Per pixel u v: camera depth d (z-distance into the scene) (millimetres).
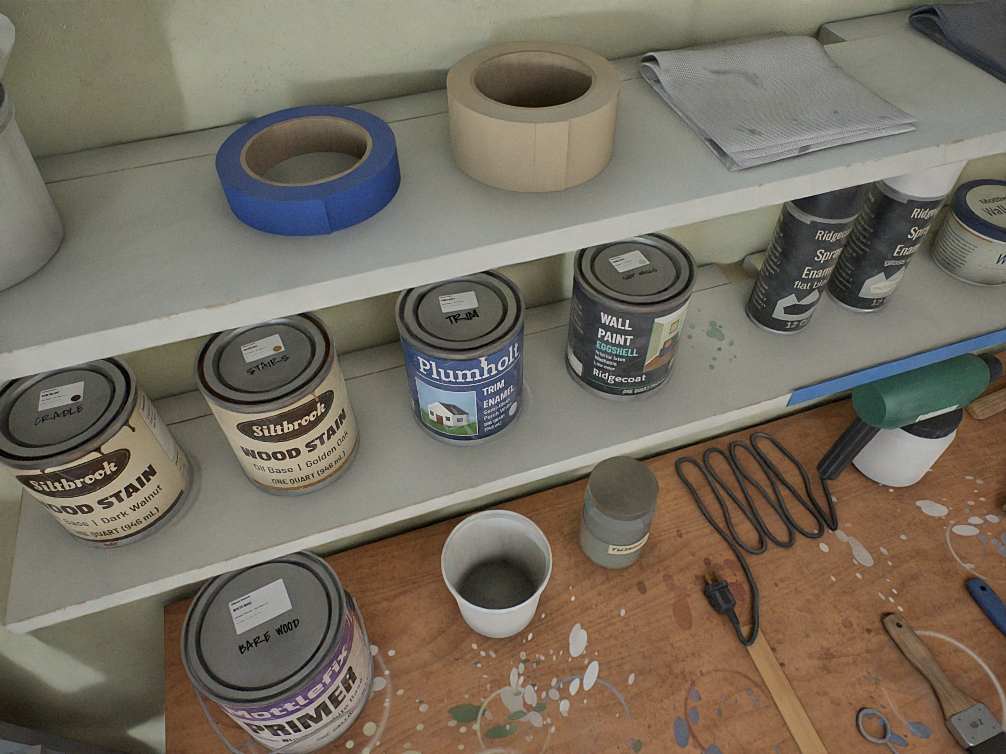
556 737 813
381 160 423
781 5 582
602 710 832
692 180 449
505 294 579
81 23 431
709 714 827
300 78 498
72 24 430
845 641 882
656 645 882
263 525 577
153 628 980
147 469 538
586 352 634
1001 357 1199
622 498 853
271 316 393
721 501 1011
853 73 543
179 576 551
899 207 640
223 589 738
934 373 886
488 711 832
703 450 1078
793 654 872
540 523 998
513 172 433
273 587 739
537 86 485
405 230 417
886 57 560
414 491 597
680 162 463
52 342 359
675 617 905
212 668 684
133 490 534
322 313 663
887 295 721
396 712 833
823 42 607
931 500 1015
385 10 483
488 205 433
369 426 644
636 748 801
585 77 456
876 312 736
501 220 423
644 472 877
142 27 443
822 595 922
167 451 563
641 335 592
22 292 384
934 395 879
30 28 424
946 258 767
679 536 982
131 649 1002
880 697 838
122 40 445
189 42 458
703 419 645
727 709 831
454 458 619
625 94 525
